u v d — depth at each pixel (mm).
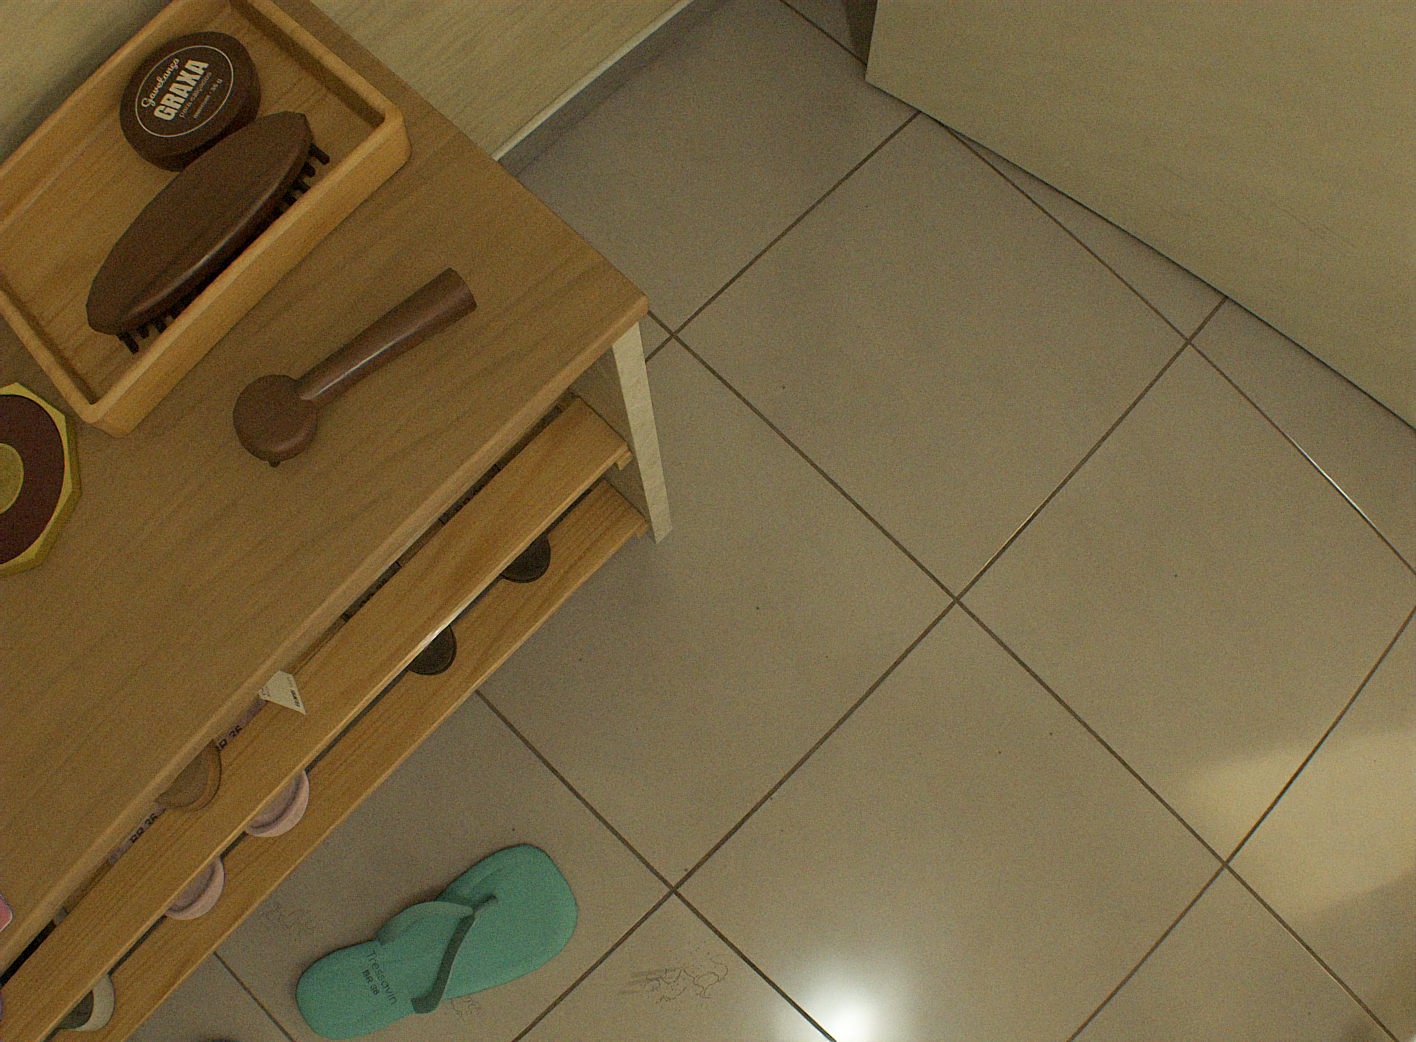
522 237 625
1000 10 941
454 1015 978
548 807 1016
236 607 586
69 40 614
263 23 632
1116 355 1094
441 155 637
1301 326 1058
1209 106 889
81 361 607
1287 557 1051
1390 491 1063
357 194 618
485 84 998
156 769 569
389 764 955
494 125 1058
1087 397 1085
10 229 627
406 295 619
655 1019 977
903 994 978
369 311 618
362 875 1004
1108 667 1033
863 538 1061
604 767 1023
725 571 1056
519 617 979
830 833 1008
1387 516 1058
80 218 627
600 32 1068
